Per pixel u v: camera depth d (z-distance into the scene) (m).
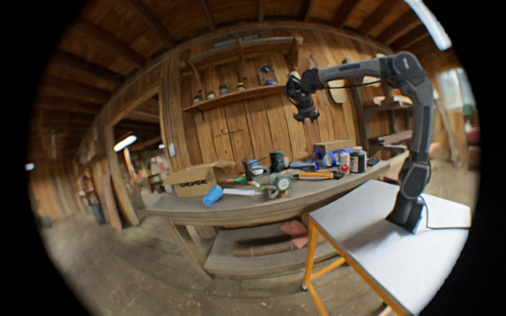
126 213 1.171
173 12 0.433
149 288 0.320
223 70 0.865
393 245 0.085
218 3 0.510
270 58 0.836
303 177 0.502
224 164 0.649
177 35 0.756
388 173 0.605
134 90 0.892
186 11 0.488
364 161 0.362
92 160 0.898
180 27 0.662
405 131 0.593
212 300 0.375
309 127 0.914
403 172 0.132
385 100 0.475
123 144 2.608
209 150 0.966
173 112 0.927
